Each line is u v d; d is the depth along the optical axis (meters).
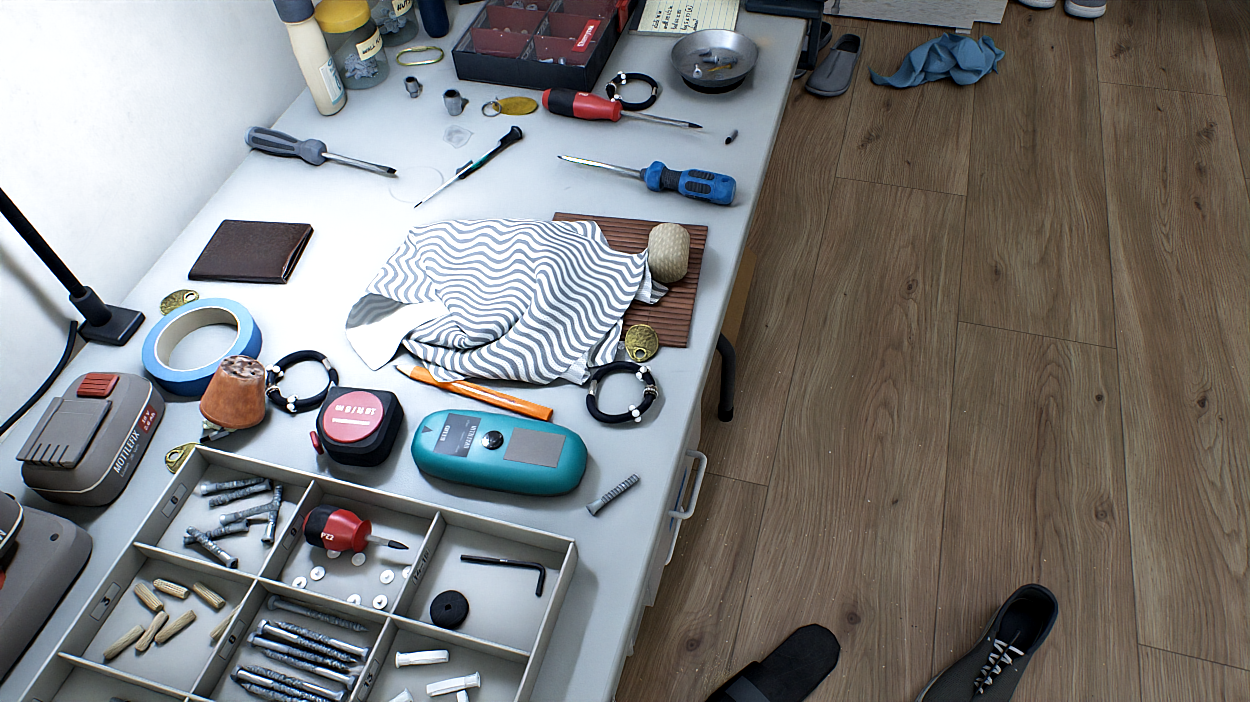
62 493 0.707
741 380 1.684
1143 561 1.416
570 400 0.773
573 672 0.623
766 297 1.815
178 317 0.827
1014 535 1.455
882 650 1.347
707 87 1.037
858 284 1.824
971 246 1.877
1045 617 1.327
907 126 2.142
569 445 0.708
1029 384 1.644
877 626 1.371
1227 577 1.392
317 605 0.662
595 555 0.679
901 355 1.702
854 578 1.422
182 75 0.930
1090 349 1.688
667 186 0.926
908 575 1.421
